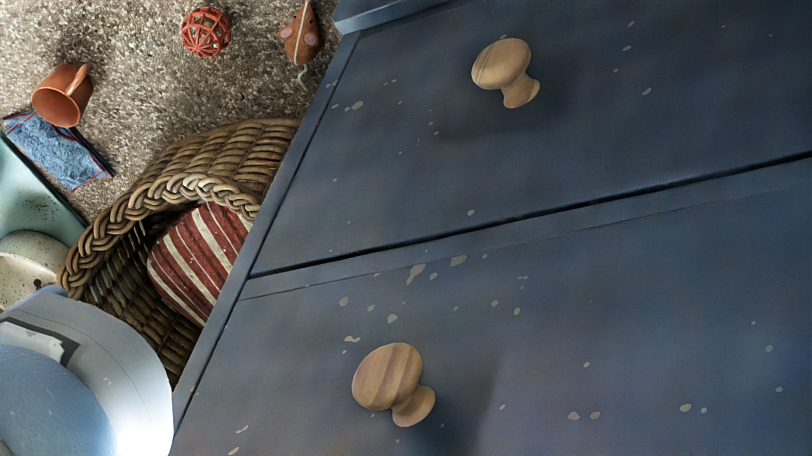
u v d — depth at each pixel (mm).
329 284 824
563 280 712
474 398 687
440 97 902
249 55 1203
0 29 1266
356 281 811
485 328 720
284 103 1234
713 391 605
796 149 683
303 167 936
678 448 594
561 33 876
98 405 141
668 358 634
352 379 750
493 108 859
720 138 721
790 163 680
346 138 932
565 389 657
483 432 667
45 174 1409
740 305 632
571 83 832
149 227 1411
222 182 1175
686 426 600
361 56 1001
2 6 1243
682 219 694
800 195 659
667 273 673
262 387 790
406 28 994
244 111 1256
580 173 766
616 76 811
